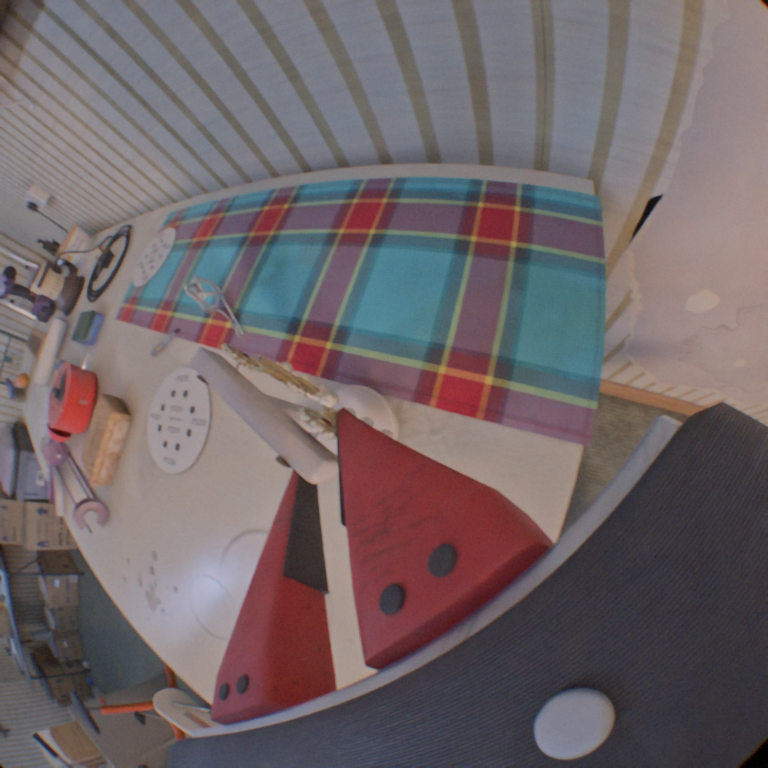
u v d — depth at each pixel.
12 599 1.024
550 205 0.233
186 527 0.267
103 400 0.331
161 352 0.355
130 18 0.121
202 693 0.203
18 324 1.318
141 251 0.485
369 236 0.287
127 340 0.404
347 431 0.100
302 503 0.095
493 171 0.265
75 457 0.396
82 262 0.681
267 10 0.152
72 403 0.354
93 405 0.392
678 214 0.220
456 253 0.250
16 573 0.923
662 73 0.096
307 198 0.338
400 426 0.227
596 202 0.218
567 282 0.211
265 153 0.376
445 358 0.229
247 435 0.270
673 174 0.182
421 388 0.228
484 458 0.201
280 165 0.399
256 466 0.258
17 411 1.383
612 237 0.316
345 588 0.204
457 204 0.265
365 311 0.263
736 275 0.223
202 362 0.132
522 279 0.224
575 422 0.184
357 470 0.072
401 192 0.291
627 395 0.769
